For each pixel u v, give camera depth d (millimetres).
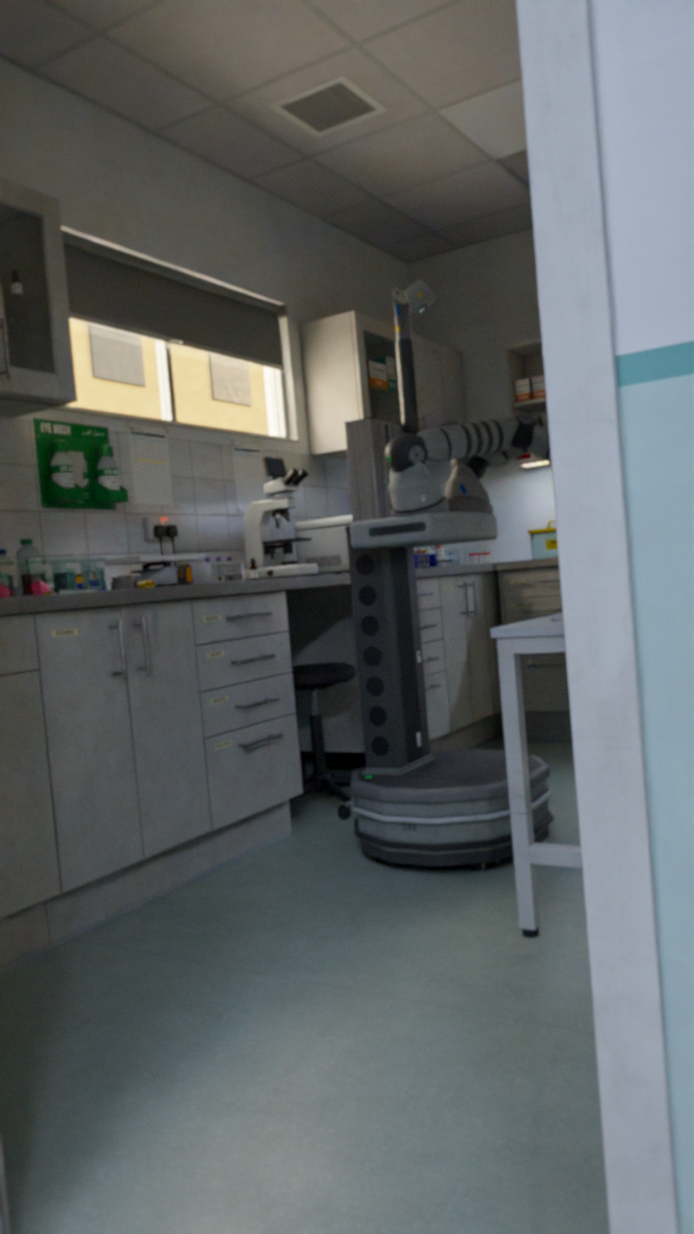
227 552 4019
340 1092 1651
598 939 690
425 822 2744
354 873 2878
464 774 2909
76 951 2428
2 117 3137
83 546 3341
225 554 4007
